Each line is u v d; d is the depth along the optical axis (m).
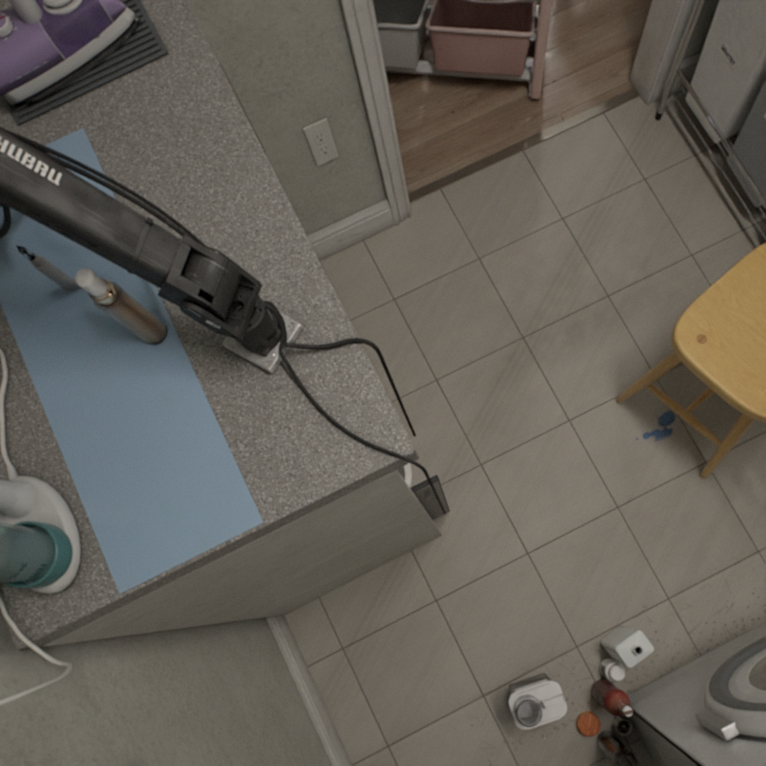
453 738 1.503
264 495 0.675
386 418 0.687
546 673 1.525
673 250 1.700
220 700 1.050
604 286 1.685
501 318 1.674
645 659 1.527
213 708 1.014
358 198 1.562
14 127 0.752
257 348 0.674
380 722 1.511
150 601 0.738
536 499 1.594
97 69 0.755
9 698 0.528
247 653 1.251
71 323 0.709
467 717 1.510
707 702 1.086
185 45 0.767
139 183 0.738
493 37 1.591
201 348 0.703
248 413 0.690
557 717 1.325
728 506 1.585
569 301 1.680
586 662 1.528
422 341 1.667
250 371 0.698
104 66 0.756
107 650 0.822
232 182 0.736
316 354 0.700
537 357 1.655
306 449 0.683
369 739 1.505
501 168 1.746
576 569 1.564
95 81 0.756
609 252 1.701
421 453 1.617
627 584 1.557
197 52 0.765
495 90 1.786
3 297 0.716
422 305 1.683
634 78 1.760
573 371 1.648
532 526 1.583
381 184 1.555
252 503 0.673
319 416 0.689
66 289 0.712
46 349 0.705
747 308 1.204
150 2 0.778
